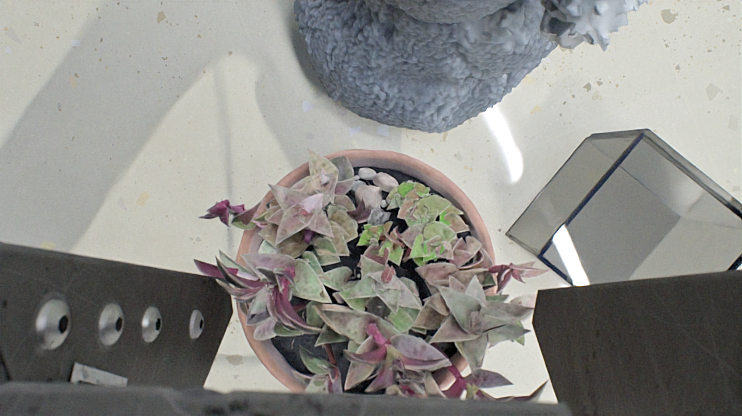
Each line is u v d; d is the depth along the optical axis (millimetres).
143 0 347
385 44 265
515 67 269
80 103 353
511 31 242
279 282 125
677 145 342
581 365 111
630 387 89
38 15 350
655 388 81
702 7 335
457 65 264
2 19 351
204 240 357
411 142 348
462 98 287
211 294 133
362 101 300
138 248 359
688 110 340
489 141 346
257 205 163
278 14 344
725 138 341
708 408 68
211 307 133
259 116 350
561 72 341
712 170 343
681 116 341
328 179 195
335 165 200
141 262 360
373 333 143
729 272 64
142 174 356
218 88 349
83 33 350
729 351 64
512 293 353
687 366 73
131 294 91
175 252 359
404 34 254
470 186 349
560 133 344
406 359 124
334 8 276
